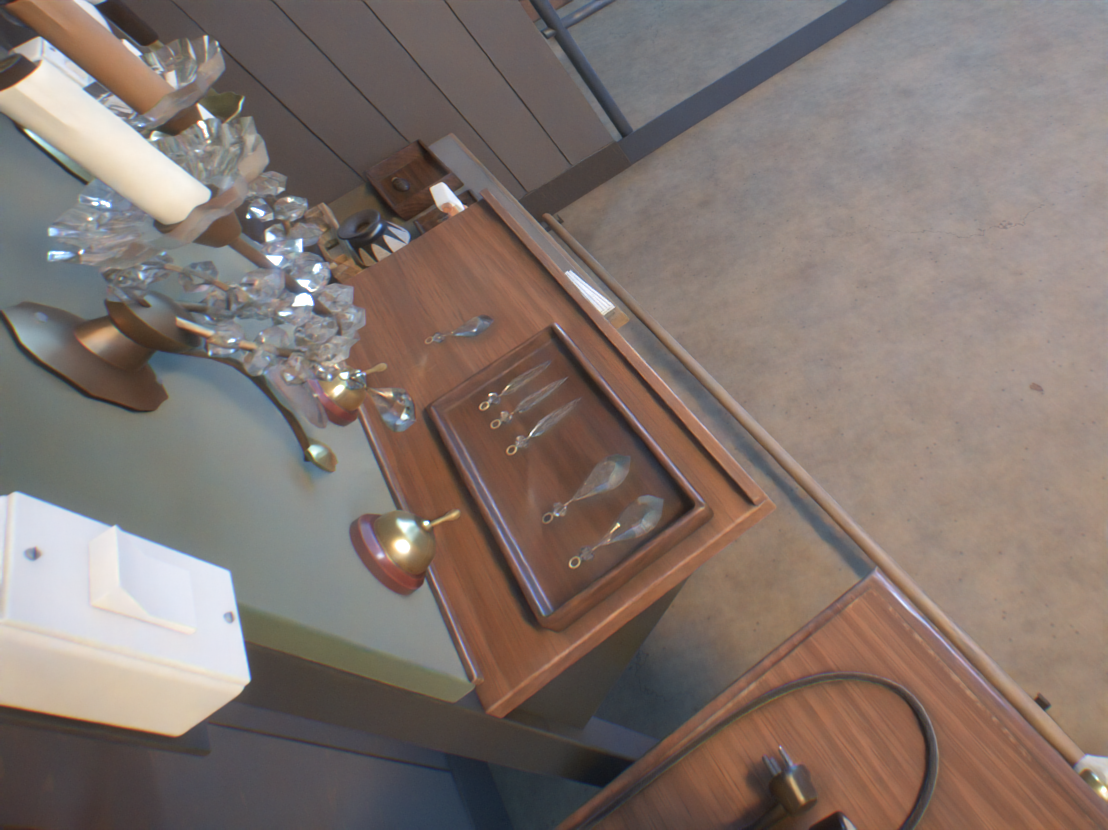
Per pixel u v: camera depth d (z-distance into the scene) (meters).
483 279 0.961
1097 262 1.778
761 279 2.041
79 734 0.318
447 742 0.595
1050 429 1.544
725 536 0.650
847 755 0.628
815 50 2.699
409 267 1.022
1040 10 2.484
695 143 2.531
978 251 1.898
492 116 2.220
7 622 0.282
